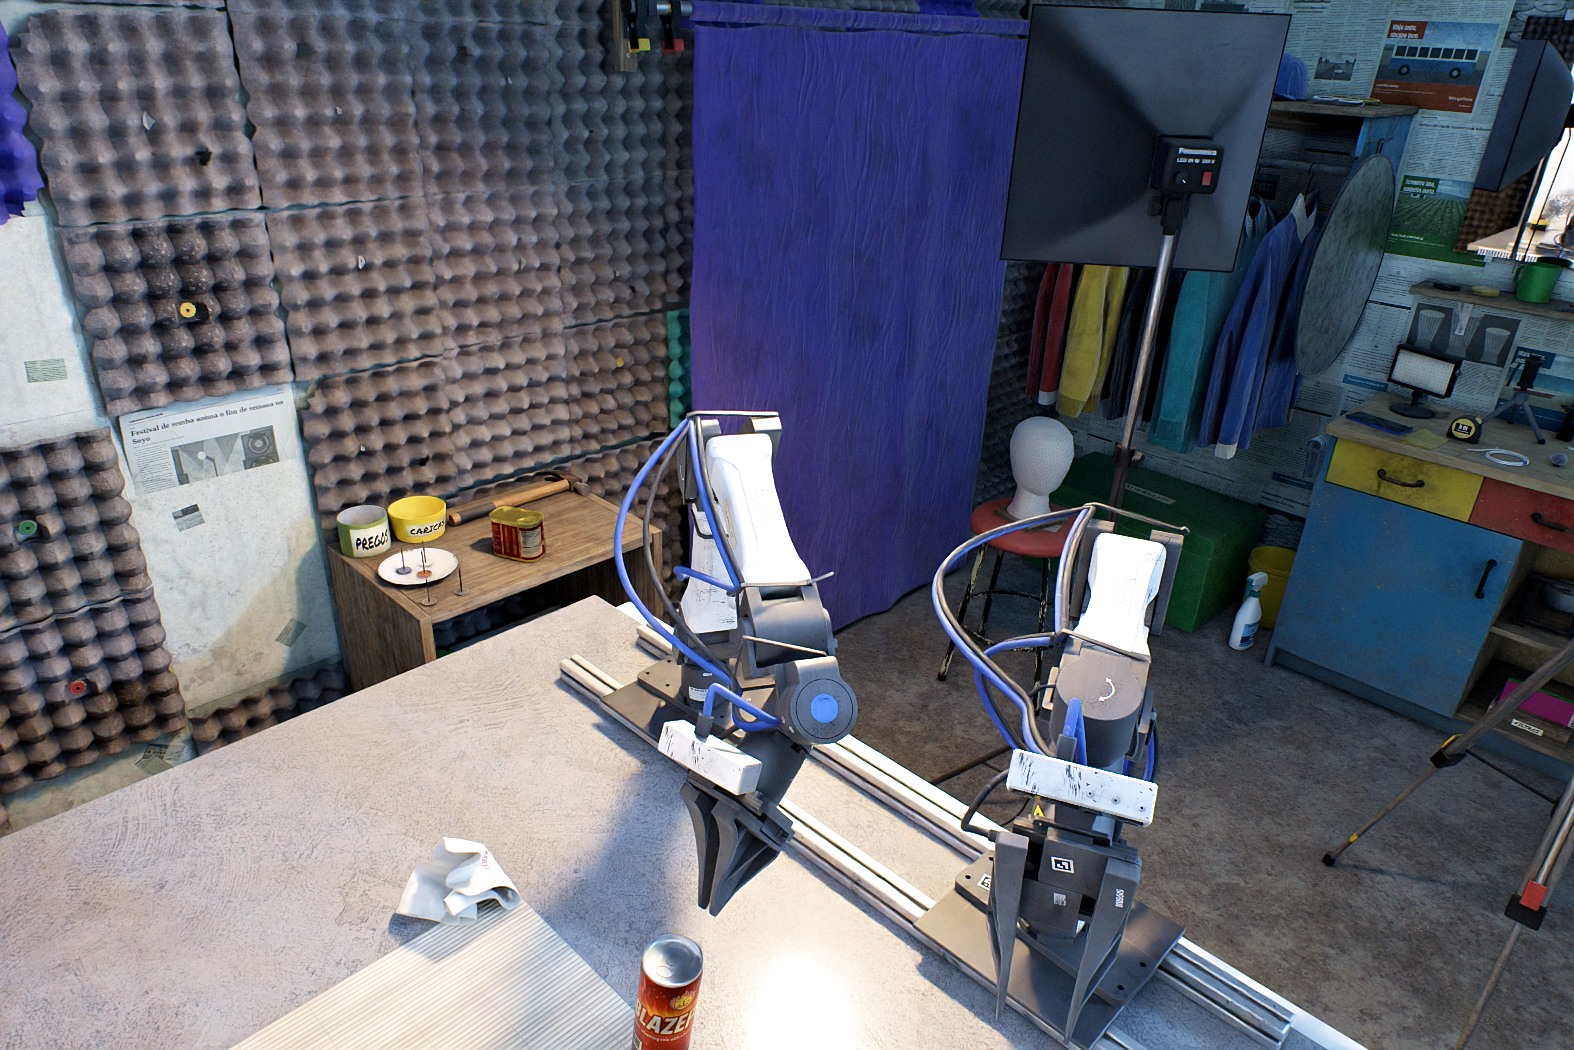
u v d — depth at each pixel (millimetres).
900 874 1131
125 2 1497
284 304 1799
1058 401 3255
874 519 3155
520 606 2396
